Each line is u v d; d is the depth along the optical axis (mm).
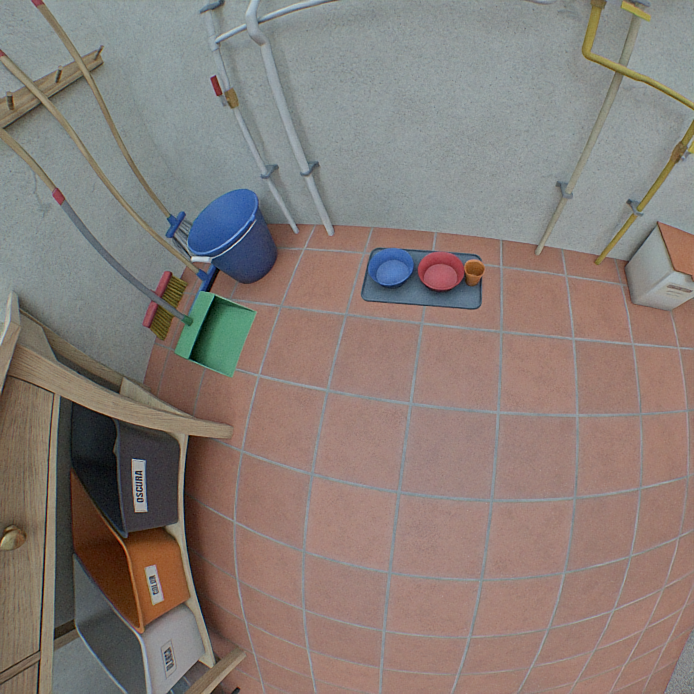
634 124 509
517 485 645
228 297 868
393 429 708
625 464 658
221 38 285
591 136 538
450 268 936
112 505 180
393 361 794
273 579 457
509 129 613
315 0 277
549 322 866
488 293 906
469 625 434
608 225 854
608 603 422
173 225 759
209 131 591
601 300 911
